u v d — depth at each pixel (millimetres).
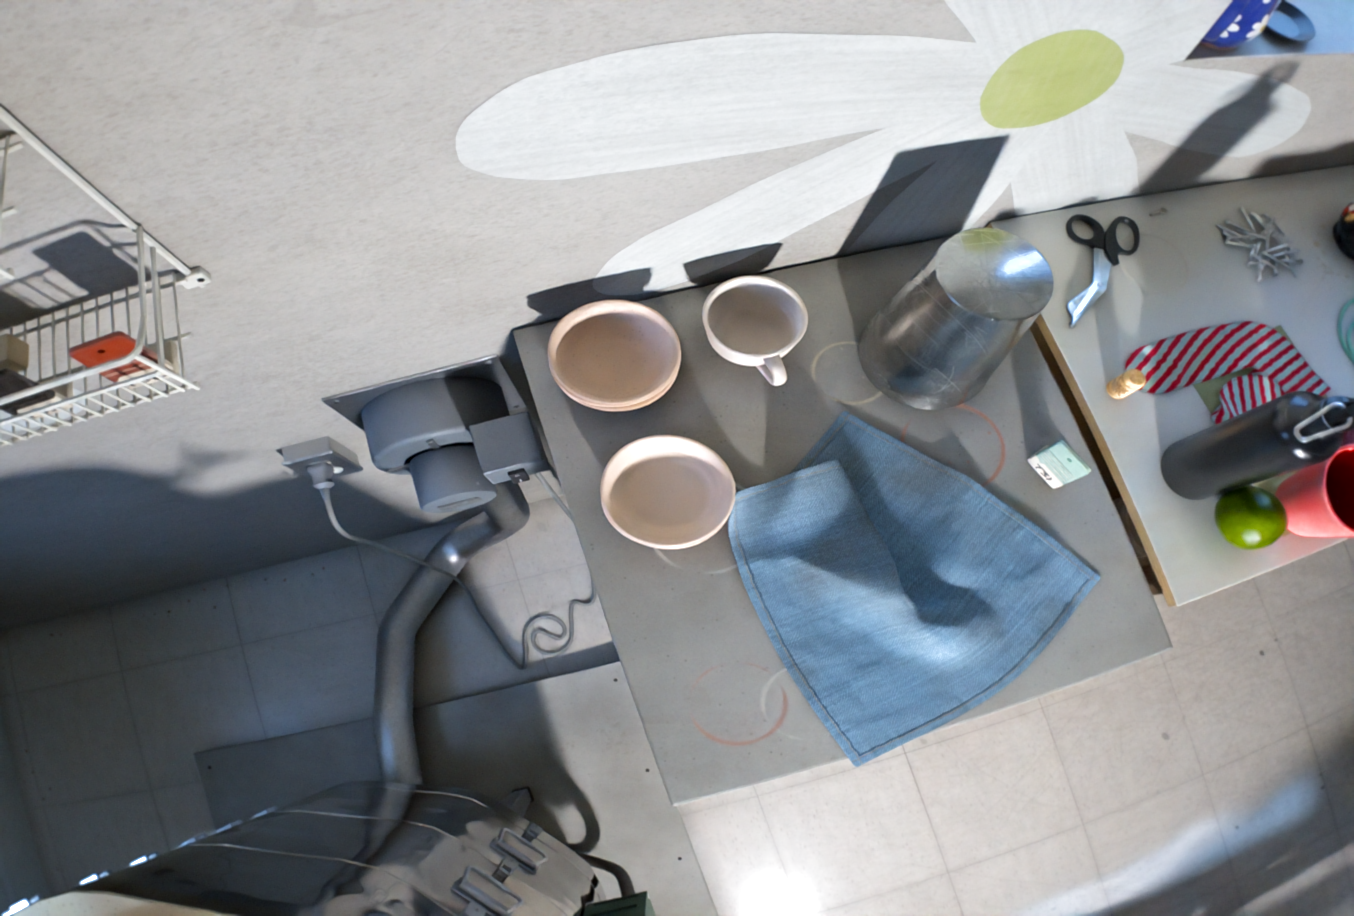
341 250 600
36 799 1489
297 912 634
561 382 734
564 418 801
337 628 1614
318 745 1503
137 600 1624
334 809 1055
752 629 744
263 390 806
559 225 656
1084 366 805
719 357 820
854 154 654
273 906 633
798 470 785
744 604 750
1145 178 827
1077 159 747
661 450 762
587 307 756
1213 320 823
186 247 531
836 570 739
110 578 1390
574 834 1461
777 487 774
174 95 389
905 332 709
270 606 1625
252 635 1607
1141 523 761
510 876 1000
